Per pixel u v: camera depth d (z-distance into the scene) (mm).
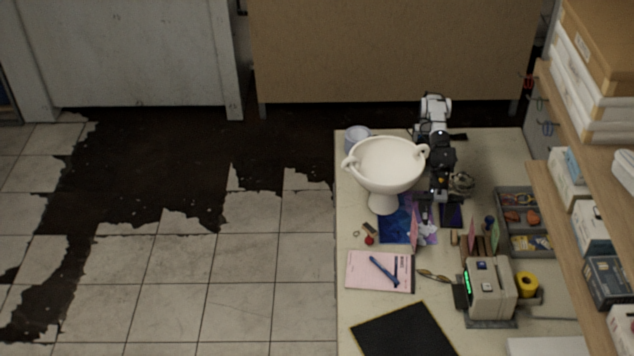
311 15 3511
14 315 2939
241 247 3220
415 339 1767
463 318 1820
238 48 3824
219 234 3290
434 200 1737
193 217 3394
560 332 1779
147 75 3802
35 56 3713
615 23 1298
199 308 2945
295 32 3584
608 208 1171
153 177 3633
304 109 4101
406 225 2091
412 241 2001
